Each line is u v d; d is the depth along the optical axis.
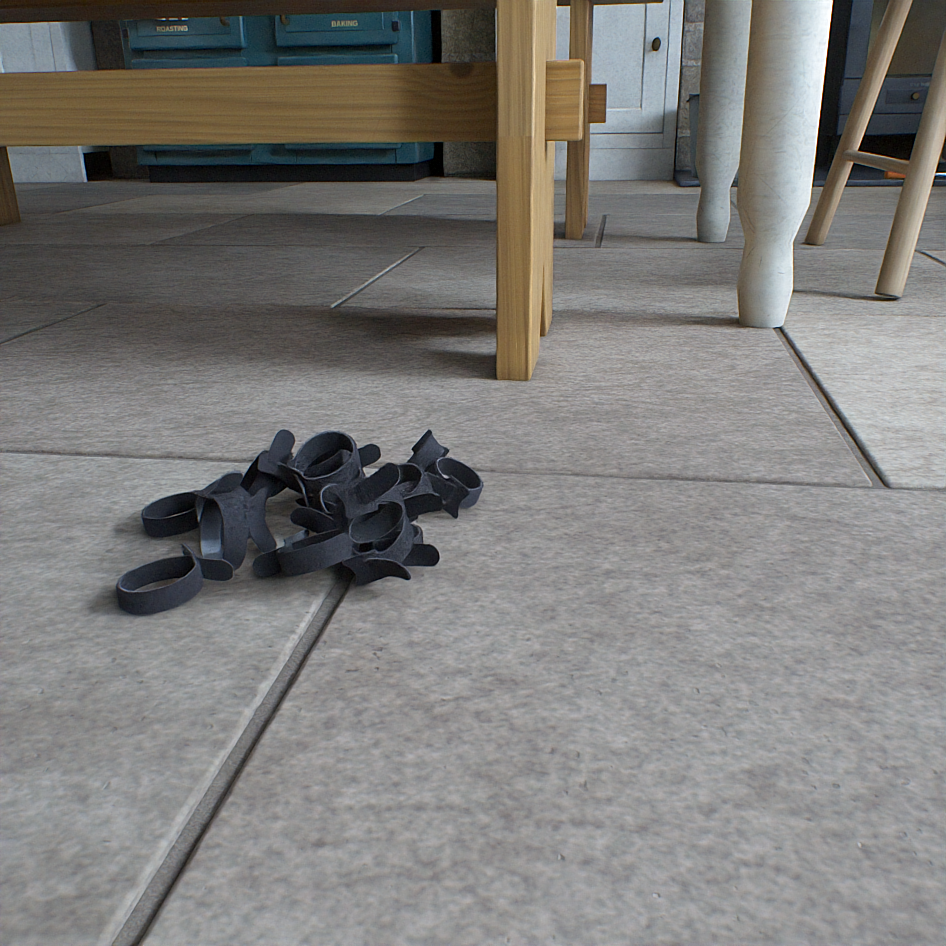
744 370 0.894
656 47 3.019
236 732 0.385
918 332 1.029
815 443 0.699
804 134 0.980
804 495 0.606
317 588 0.499
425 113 0.915
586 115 1.762
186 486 0.638
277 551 0.499
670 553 0.531
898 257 1.183
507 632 0.453
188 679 0.420
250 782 0.355
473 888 0.305
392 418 0.771
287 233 1.947
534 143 0.809
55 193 3.032
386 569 0.490
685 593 0.487
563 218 2.134
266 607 0.480
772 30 0.951
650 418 0.761
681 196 2.608
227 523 0.497
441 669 0.424
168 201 2.689
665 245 1.700
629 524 0.568
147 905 0.305
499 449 0.697
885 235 1.784
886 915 0.292
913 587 0.489
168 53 3.216
